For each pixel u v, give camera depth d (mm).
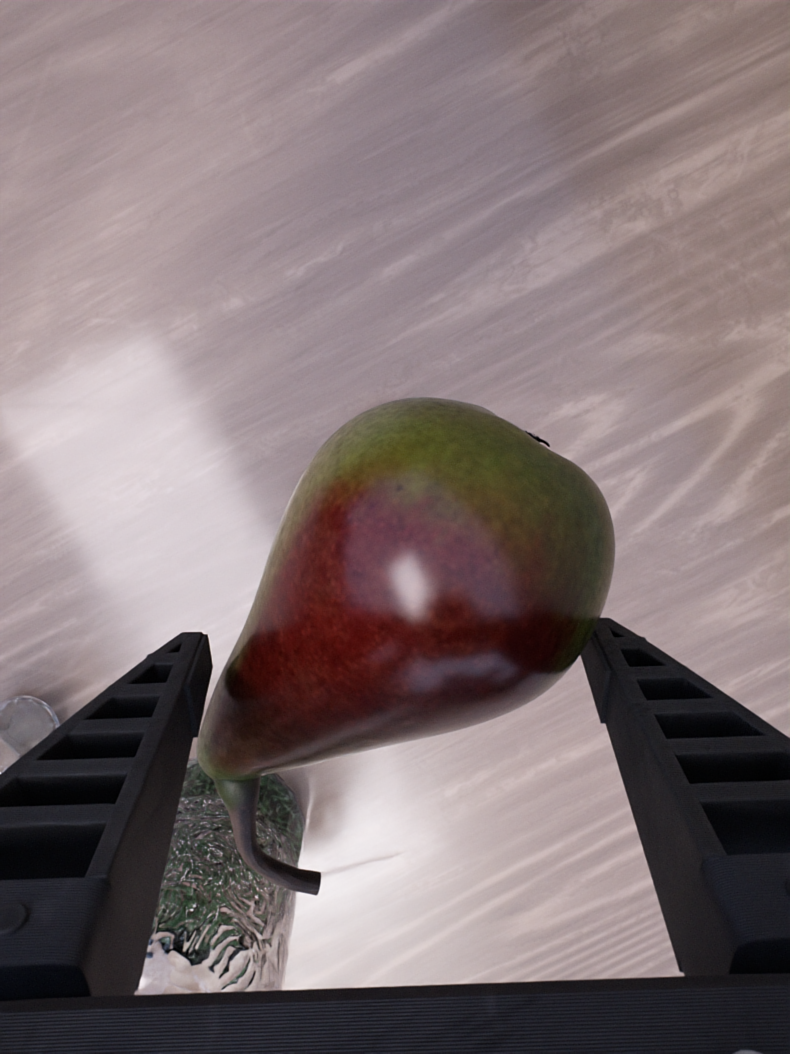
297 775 448
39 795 133
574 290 415
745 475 430
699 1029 87
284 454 424
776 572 437
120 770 132
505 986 93
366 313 415
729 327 419
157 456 423
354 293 413
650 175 408
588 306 416
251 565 432
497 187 407
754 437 427
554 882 460
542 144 405
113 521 427
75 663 437
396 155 405
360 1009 90
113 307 412
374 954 464
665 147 406
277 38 396
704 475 429
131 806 123
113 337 414
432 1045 86
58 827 121
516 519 132
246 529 429
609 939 465
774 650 443
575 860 458
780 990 91
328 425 422
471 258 412
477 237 411
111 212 406
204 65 397
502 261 412
